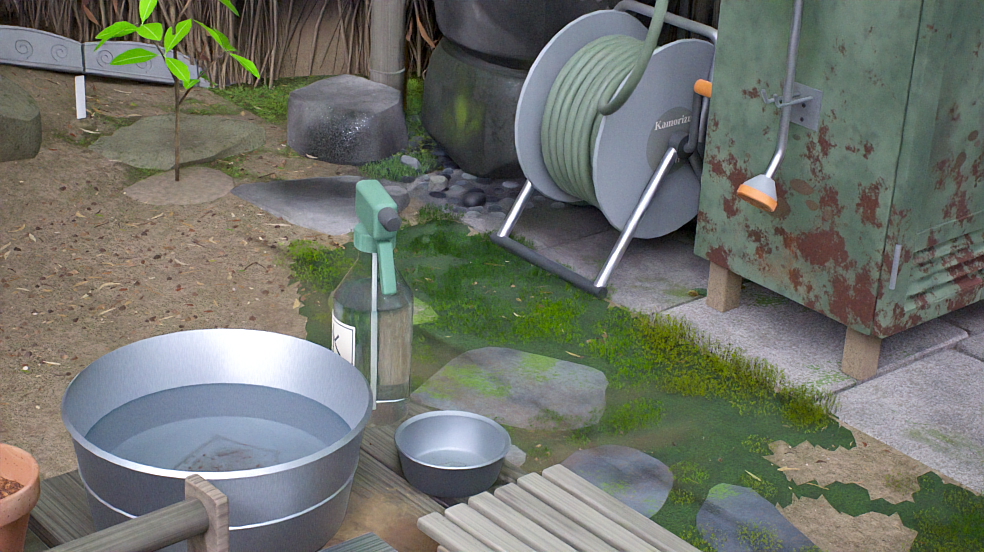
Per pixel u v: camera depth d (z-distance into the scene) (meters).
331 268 2.952
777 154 2.600
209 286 2.875
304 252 3.006
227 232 3.080
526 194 3.069
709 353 2.723
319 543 1.353
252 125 3.478
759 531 2.272
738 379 2.658
